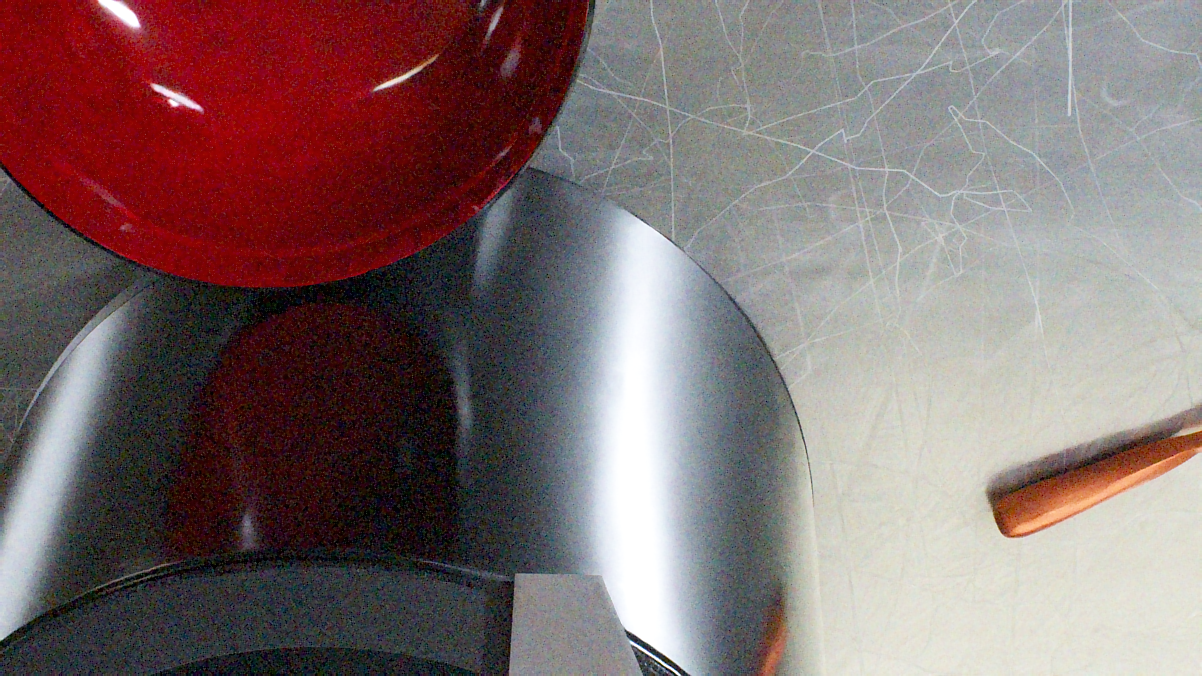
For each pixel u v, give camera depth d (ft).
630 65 1.488
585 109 1.499
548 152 1.510
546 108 1.273
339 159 1.394
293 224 1.353
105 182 1.328
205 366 1.232
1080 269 1.542
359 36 1.400
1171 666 1.660
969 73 1.490
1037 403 1.580
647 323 1.374
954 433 1.588
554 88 1.273
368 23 1.398
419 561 1.029
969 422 1.585
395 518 1.058
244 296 1.309
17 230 1.529
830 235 1.533
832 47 1.484
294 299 1.288
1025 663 1.658
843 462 1.596
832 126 1.504
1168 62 1.487
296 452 1.114
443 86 1.388
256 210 1.364
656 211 1.526
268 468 1.101
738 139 1.507
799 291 1.548
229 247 1.323
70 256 1.537
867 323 1.557
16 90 1.306
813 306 1.552
